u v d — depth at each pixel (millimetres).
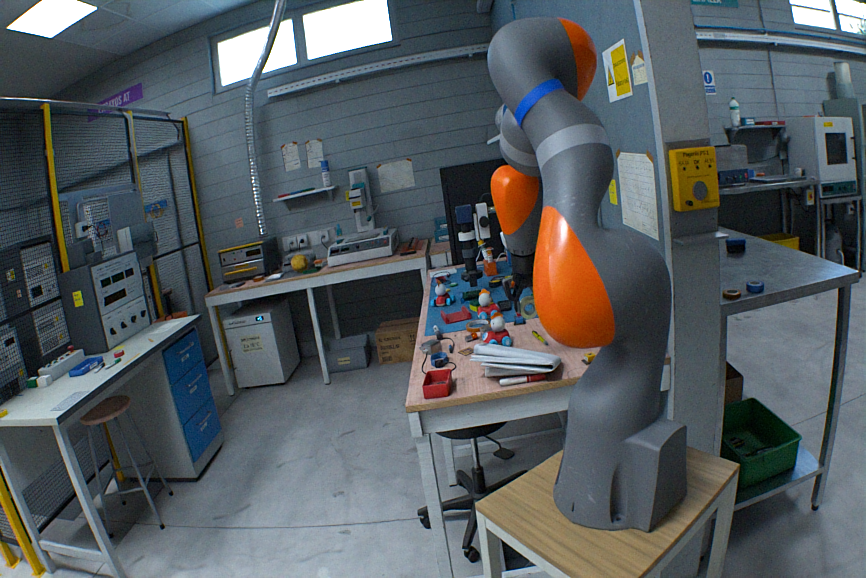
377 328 4489
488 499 944
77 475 1577
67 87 4060
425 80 4047
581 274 734
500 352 1352
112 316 2459
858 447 1630
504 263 2802
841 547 1202
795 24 3788
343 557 1921
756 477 1462
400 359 4023
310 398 3615
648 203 1306
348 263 3806
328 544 2013
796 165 3855
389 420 3092
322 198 4269
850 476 1498
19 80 3227
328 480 2521
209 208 4305
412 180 4220
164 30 3815
